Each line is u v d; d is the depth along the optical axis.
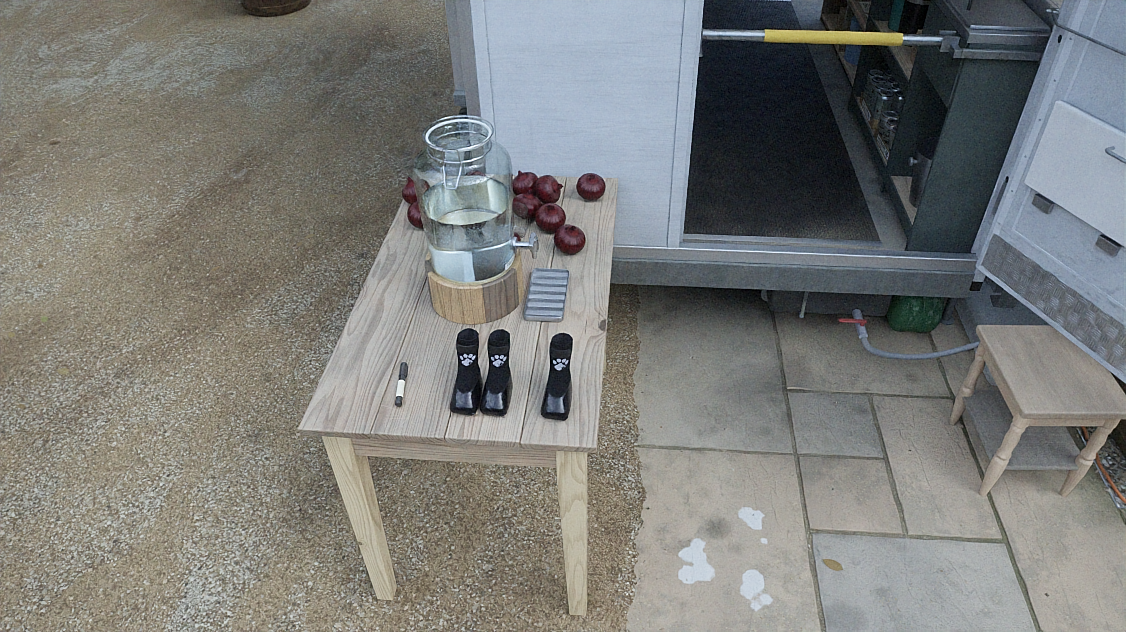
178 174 4.146
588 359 1.869
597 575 2.302
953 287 2.659
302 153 4.284
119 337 3.154
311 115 4.636
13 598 2.270
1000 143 2.413
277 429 2.763
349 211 3.827
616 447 2.663
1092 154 2.034
